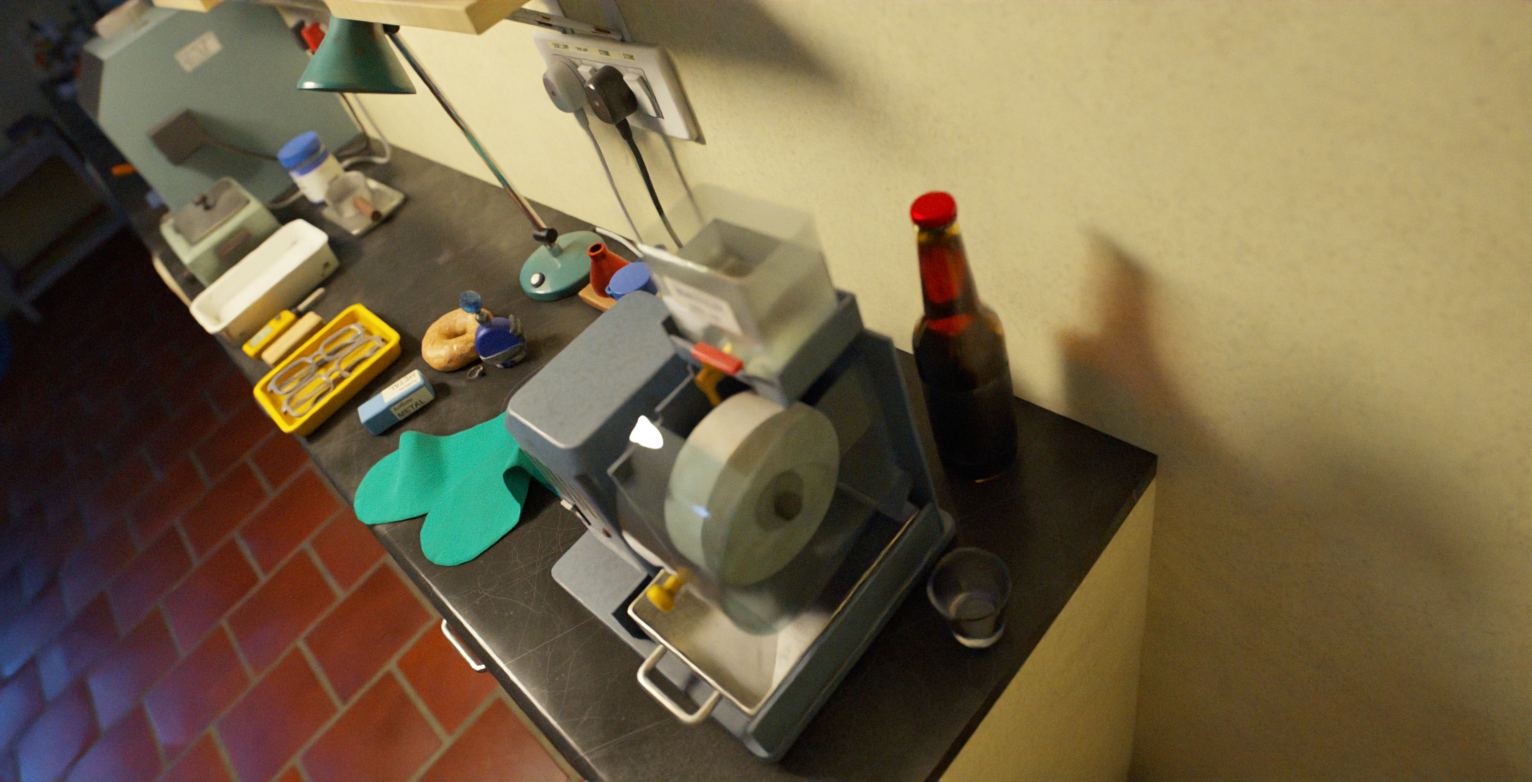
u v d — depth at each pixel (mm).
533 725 1530
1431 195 332
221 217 1210
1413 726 591
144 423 2728
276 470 2297
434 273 1085
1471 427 392
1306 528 534
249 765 1656
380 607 1836
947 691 532
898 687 544
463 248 1104
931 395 571
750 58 597
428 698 1637
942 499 626
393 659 1731
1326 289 404
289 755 1644
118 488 2517
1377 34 304
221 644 1914
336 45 695
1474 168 311
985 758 576
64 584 2283
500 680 648
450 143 1208
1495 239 323
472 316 944
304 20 1247
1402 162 332
